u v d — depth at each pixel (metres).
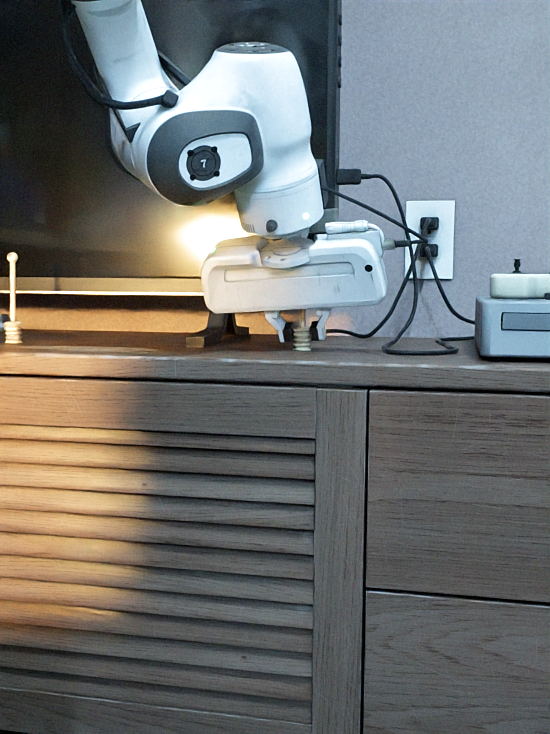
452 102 1.197
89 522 0.893
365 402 0.809
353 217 1.243
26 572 0.909
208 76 0.759
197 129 0.738
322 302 0.894
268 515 0.847
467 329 1.225
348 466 0.819
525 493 0.785
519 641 0.801
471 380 0.793
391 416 0.805
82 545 0.897
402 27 1.201
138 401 0.858
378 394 0.805
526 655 0.801
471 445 0.791
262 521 0.846
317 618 0.841
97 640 0.904
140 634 0.888
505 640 0.804
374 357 0.867
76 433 0.881
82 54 1.069
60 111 1.083
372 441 0.811
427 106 1.205
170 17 1.040
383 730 0.839
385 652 0.830
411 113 1.211
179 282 1.073
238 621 0.863
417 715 0.830
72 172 1.088
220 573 0.871
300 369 0.827
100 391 0.866
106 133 0.853
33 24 1.079
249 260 0.873
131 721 0.897
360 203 0.848
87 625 0.900
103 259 1.091
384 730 0.838
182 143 0.737
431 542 0.809
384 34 1.207
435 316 1.233
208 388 0.841
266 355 0.880
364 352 0.926
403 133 1.216
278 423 0.829
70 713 0.912
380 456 0.811
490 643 0.807
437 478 0.801
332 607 0.837
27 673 0.929
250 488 0.849
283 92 0.768
